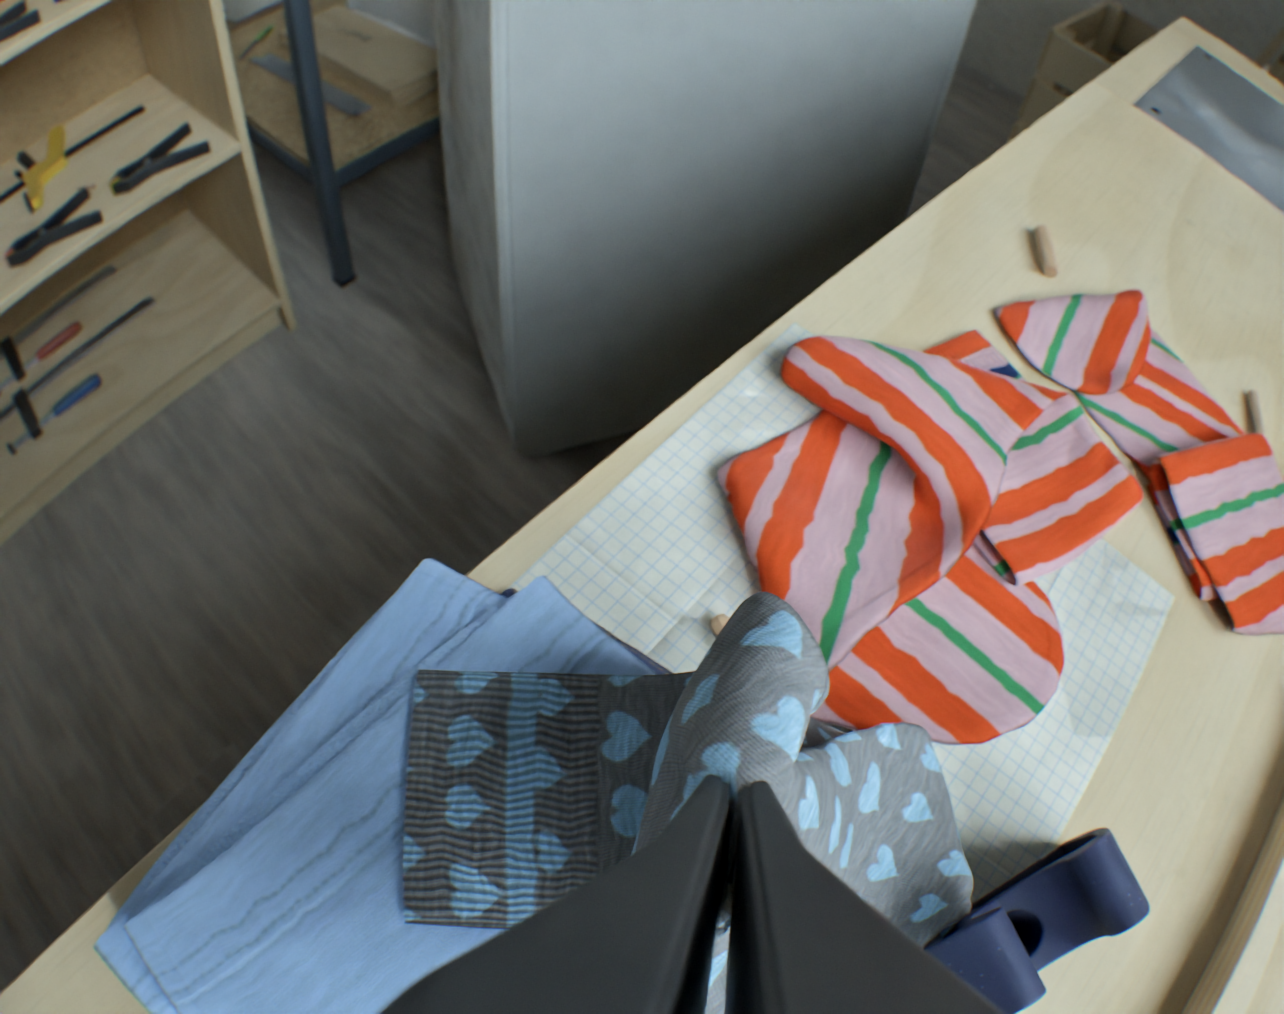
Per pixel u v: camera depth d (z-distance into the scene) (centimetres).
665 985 6.4
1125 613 26.6
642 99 80.5
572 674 20.9
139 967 16.0
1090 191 39.7
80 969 17.4
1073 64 144.4
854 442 28.7
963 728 23.9
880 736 20.0
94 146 101.4
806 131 91.3
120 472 116.7
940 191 169.8
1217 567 26.9
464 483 121.5
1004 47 194.4
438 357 133.1
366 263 143.0
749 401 29.6
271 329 133.2
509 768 19.4
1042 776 23.4
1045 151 41.2
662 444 28.3
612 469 27.7
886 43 83.6
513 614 21.7
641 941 7.1
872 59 85.1
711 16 74.6
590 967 6.6
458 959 6.5
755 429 29.0
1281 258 40.2
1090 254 36.7
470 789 19.0
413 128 129.1
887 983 6.4
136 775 93.9
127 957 16.0
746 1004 7.6
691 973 7.9
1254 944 19.0
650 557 26.1
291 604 109.2
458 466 122.9
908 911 17.9
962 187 38.0
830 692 24.1
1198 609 27.0
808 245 107.7
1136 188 40.8
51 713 95.8
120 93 109.3
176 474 117.6
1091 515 27.7
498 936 6.9
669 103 82.1
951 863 18.9
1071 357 32.0
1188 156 44.4
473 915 17.5
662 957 6.8
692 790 12.8
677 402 29.3
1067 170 40.5
